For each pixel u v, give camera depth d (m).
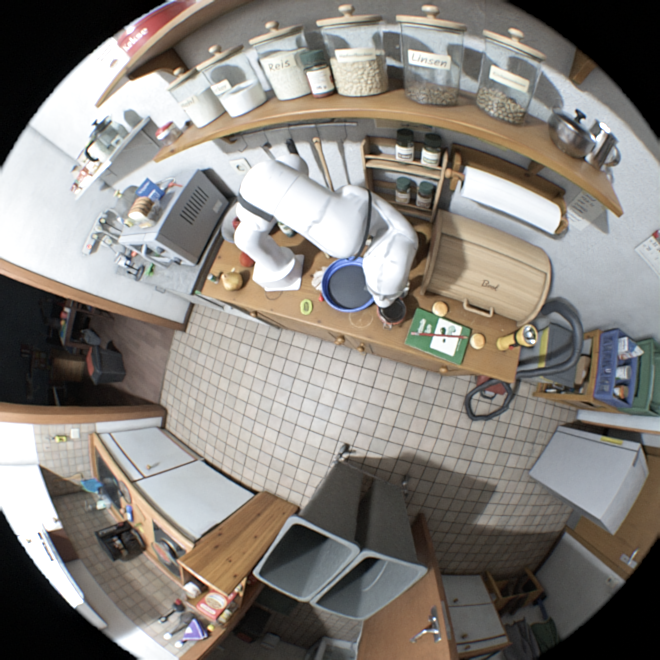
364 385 1.488
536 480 1.041
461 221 0.503
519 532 1.000
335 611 0.479
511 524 1.046
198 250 0.774
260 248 0.533
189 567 0.507
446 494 1.241
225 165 0.630
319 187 0.263
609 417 0.713
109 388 2.076
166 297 1.551
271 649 0.784
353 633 0.978
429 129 0.348
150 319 1.428
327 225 0.279
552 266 0.574
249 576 0.865
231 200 0.842
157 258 0.815
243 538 0.880
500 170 0.357
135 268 0.886
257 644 0.815
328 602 0.527
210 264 0.853
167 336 1.907
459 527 1.155
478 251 0.489
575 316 0.435
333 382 1.529
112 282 1.012
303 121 0.414
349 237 0.291
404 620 0.470
